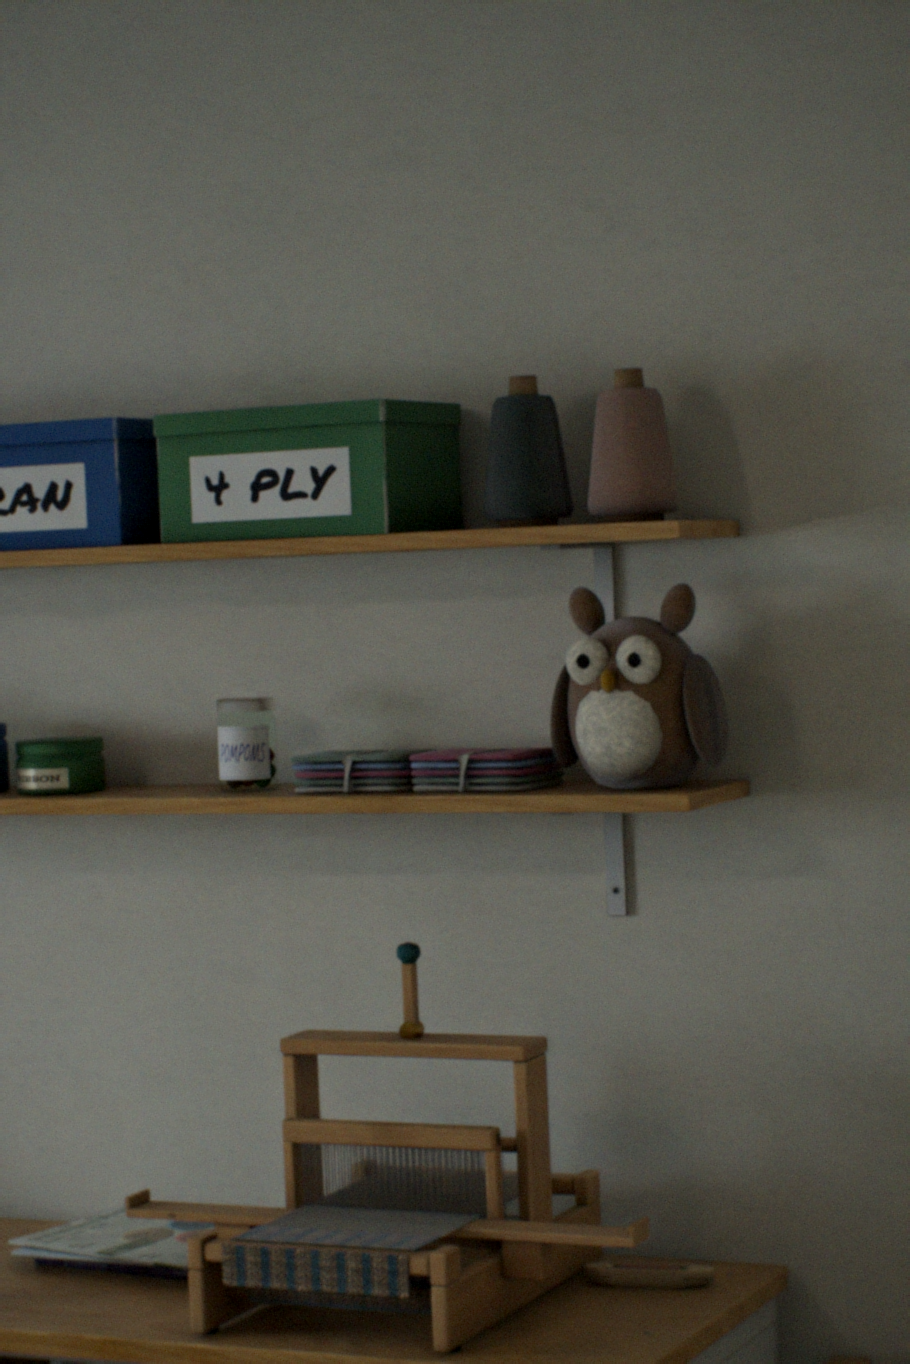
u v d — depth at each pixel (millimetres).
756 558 3463
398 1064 3683
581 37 3520
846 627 3423
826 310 3414
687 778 3511
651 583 3517
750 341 3453
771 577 3457
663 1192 3549
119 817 3829
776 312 3439
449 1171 3562
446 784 3477
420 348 3624
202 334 3745
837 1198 3461
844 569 3420
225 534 3524
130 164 3775
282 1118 3753
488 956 3627
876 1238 3444
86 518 3592
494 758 3424
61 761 3673
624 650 3346
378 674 3668
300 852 3724
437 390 3617
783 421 3442
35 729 3874
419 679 3646
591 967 3572
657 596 3515
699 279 3475
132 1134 3844
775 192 3432
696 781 3475
